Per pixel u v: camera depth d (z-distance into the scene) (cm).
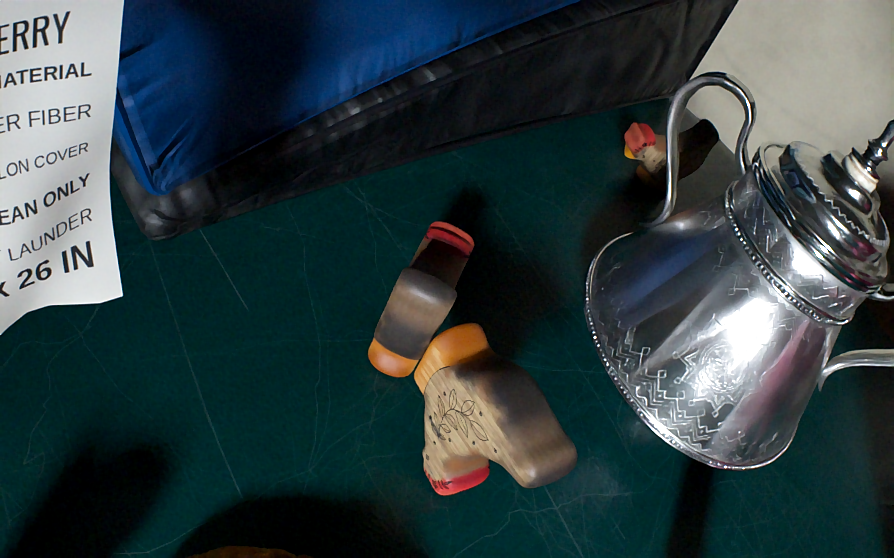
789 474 27.4
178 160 22.2
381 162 31.2
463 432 18.7
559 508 22.4
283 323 24.1
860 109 58.2
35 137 10.2
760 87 68.9
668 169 24.6
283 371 22.6
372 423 22.5
